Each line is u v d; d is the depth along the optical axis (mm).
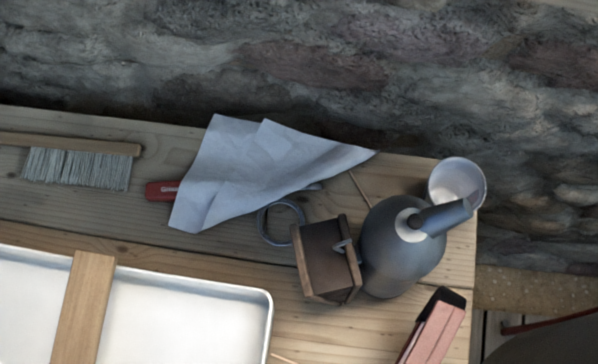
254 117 992
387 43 708
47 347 743
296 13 697
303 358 751
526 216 1250
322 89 878
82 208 823
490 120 838
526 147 907
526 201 1150
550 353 798
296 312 774
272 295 782
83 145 844
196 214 816
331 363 749
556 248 1493
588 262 1600
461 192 814
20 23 758
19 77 971
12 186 834
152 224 816
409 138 1026
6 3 718
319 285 637
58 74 925
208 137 867
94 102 1013
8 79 973
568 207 1203
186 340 753
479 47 684
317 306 777
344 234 649
